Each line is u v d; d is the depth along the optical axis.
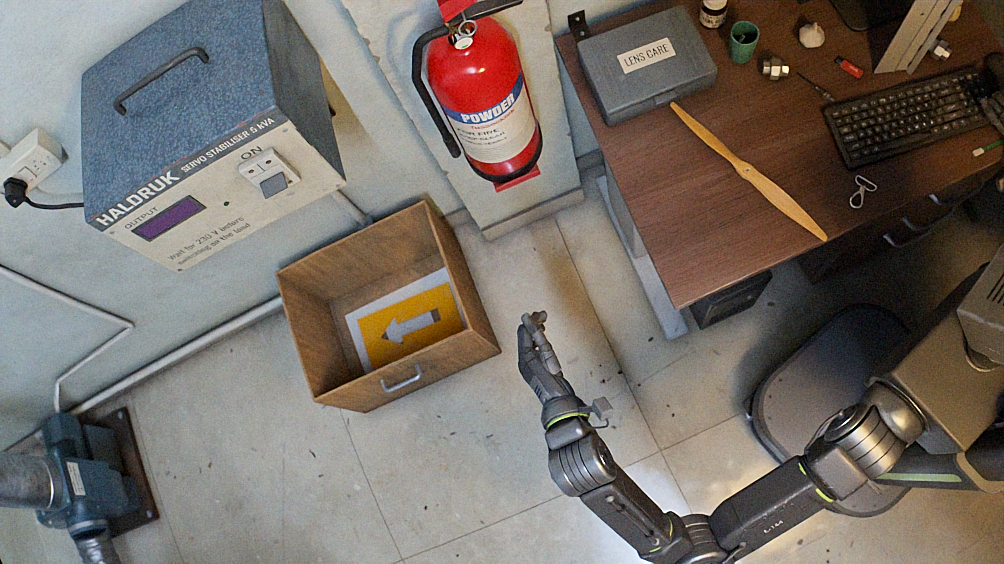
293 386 1.808
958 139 1.486
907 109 1.461
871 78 1.495
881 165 1.442
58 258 0.989
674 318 2.011
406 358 1.562
